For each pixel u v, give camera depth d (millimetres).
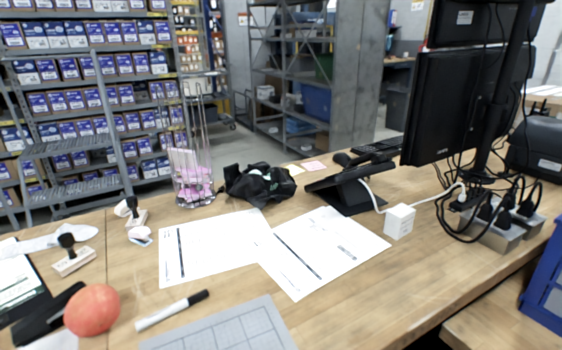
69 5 2065
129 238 745
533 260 863
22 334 489
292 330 512
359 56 2663
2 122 2120
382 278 613
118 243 740
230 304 565
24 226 2462
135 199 778
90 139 2239
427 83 794
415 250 688
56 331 523
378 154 844
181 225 801
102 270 656
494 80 916
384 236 737
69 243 638
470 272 622
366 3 2492
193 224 804
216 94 4718
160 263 670
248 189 904
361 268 641
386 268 639
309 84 2975
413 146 880
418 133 853
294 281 608
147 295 590
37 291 602
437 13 744
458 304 578
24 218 2572
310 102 3132
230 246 717
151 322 521
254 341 494
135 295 591
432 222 784
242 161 3576
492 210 696
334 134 2863
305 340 495
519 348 630
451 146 928
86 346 496
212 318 536
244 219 819
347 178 776
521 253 669
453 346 672
